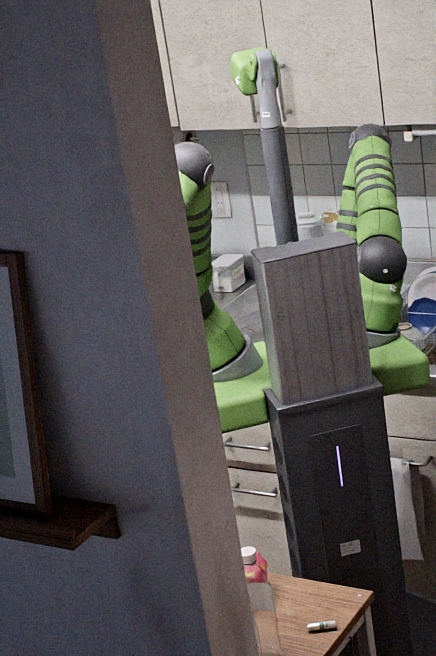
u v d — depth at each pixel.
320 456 2.860
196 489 1.798
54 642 2.027
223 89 3.690
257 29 3.563
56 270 1.732
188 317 1.756
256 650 1.971
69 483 1.874
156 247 1.681
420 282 3.734
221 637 1.879
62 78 1.607
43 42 1.601
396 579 3.004
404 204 3.924
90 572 1.923
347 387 2.841
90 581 1.931
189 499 1.784
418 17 3.316
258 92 2.788
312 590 2.437
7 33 1.624
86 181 1.649
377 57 3.422
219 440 1.843
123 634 1.938
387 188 3.140
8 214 1.738
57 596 1.982
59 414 1.832
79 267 1.709
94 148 1.623
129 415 1.764
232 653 1.909
